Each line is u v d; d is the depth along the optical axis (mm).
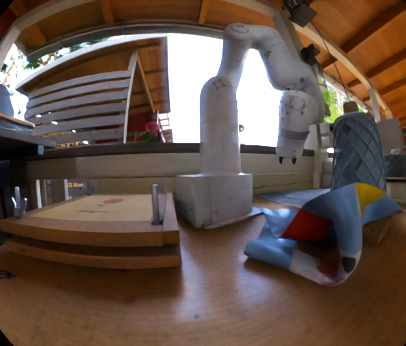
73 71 1138
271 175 434
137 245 87
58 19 333
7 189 181
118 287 68
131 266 85
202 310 58
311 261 79
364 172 102
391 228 82
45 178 281
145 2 522
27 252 53
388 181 161
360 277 50
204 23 776
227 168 230
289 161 481
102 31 600
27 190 252
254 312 54
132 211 138
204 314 56
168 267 100
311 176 484
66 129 1053
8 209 176
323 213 80
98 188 343
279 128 290
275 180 438
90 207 140
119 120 1211
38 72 748
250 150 438
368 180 98
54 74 953
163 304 61
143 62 1574
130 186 337
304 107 225
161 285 78
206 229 185
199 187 191
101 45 972
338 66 1001
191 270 98
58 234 68
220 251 127
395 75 649
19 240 54
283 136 285
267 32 226
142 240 89
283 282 74
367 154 100
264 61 263
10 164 215
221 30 810
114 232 83
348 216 57
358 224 53
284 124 270
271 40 227
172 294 70
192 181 196
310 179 483
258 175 422
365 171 101
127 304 56
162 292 71
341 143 131
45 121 958
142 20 660
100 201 178
